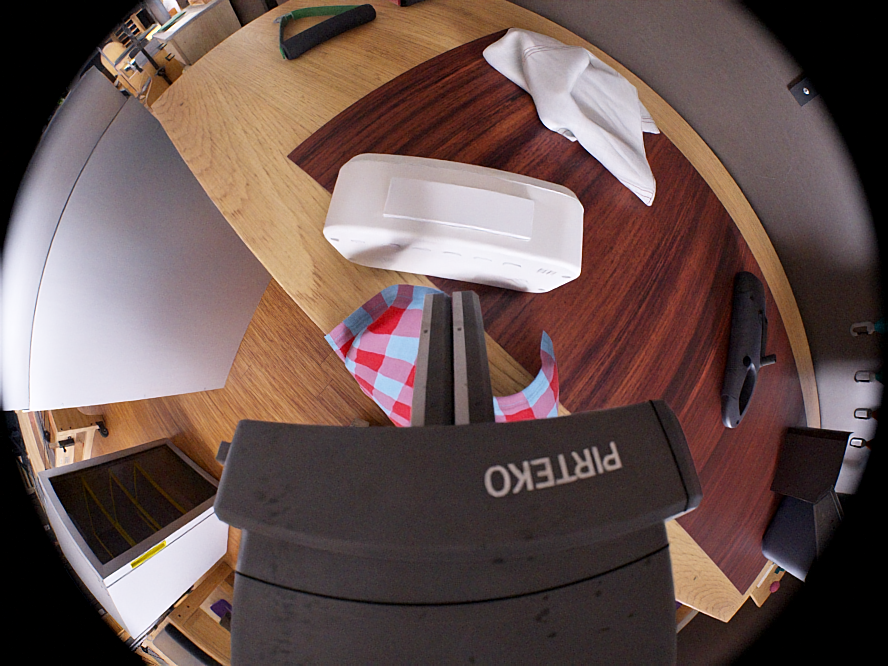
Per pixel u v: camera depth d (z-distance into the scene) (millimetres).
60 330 219
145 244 421
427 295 107
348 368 195
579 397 202
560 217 132
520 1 247
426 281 206
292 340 1058
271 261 202
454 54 225
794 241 197
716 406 208
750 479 205
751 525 199
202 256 644
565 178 216
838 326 151
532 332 204
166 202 430
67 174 129
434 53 227
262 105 214
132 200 328
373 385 187
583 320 207
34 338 140
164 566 436
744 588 187
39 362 157
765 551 167
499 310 204
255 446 50
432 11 237
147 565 350
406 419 196
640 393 205
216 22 491
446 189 128
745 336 188
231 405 1022
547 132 220
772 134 134
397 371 164
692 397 207
